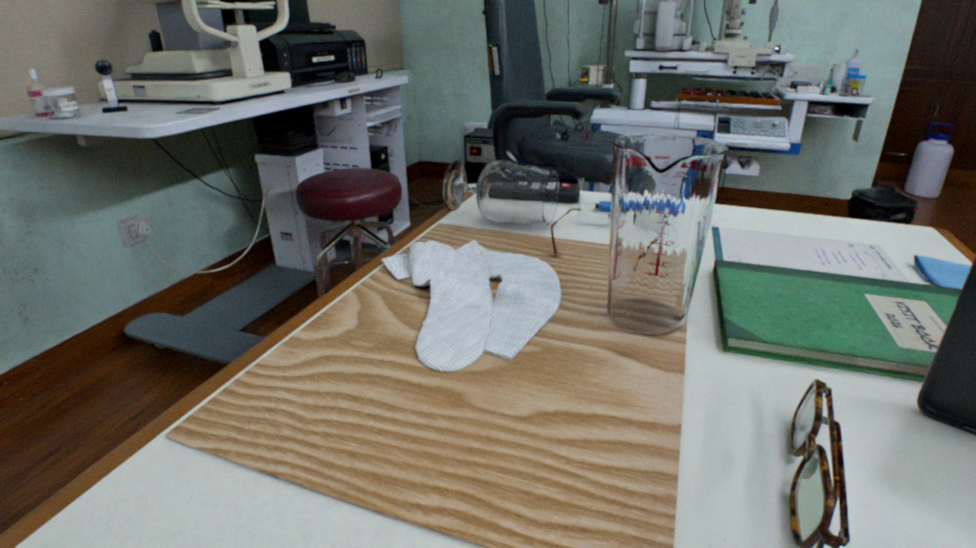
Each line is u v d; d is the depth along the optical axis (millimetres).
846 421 367
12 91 1451
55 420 1459
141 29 1792
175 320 1767
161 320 1767
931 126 3236
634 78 2626
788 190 3008
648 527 289
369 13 3062
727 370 425
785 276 547
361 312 513
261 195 2381
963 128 3411
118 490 315
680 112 2595
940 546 273
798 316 471
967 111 3365
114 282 1774
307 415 377
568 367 428
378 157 2163
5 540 280
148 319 1773
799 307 486
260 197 2377
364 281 575
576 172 2183
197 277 2090
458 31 3312
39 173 1499
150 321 1761
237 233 2278
